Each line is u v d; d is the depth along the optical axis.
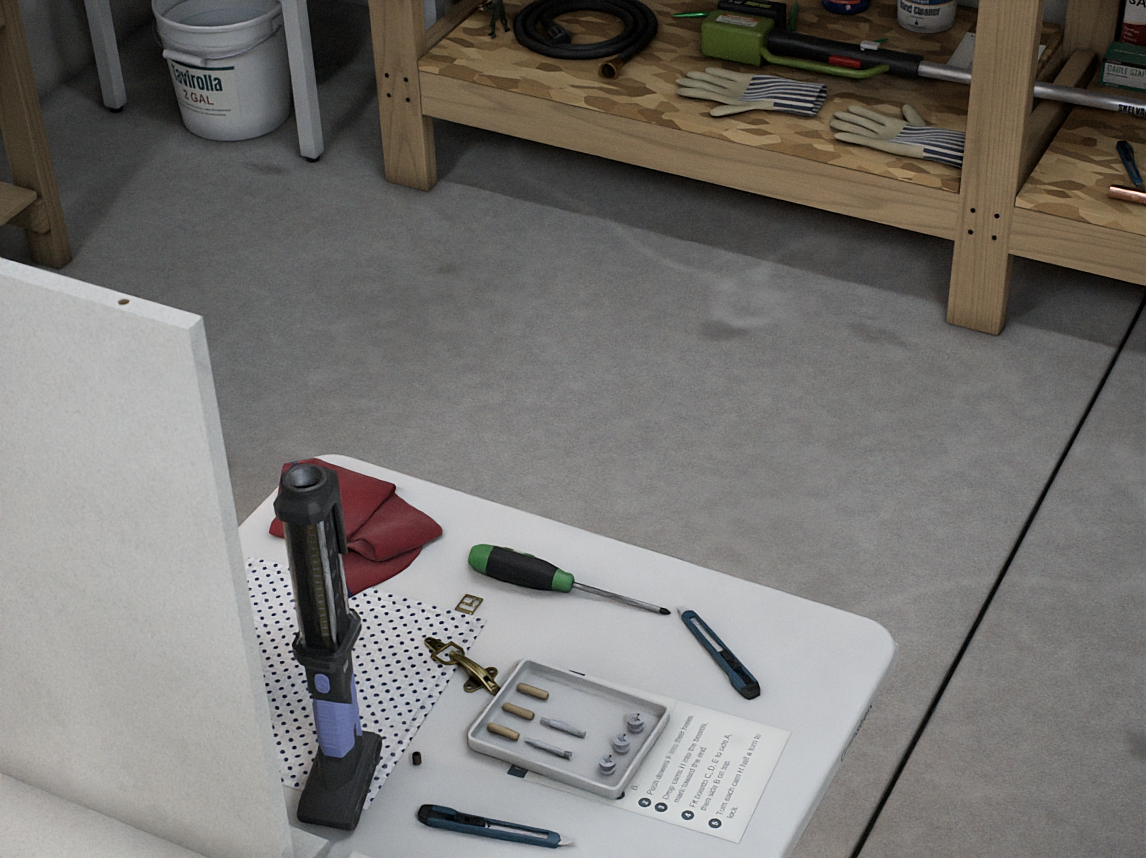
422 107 3.676
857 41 3.637
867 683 1.915
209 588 1.525
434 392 3.312
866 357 3.359
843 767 2.665
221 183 3.828
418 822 1.796
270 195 3.791
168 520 1.500
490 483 3.130
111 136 3.972
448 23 3.766
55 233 3.574
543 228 3.683
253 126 3.935
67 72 4.148
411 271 3.585
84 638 1.642
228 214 3.743
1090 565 2.956
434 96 3.649
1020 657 2.814
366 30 4.290
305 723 1.890
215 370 3.371
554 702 1.900
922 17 3.634
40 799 1.805
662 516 3.061
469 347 3.405
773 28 3.553
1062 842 2.560
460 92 3.617
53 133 3.986
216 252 3.646
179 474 1.463
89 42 4.184
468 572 2.047
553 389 3.311
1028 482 3.103
